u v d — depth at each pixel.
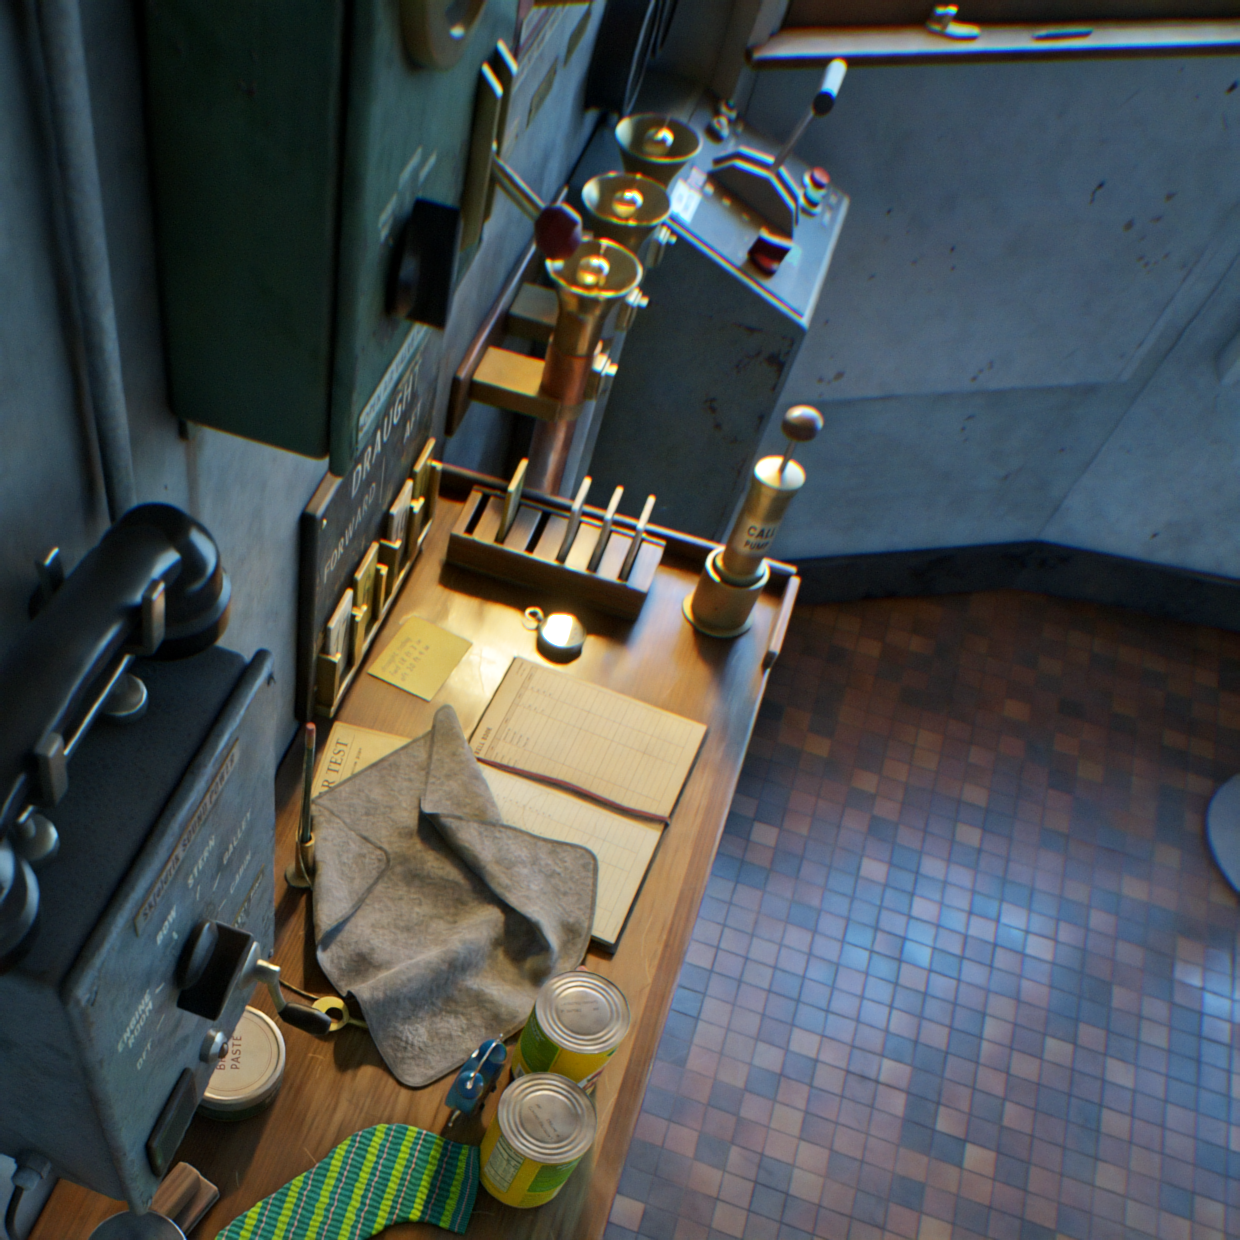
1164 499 2.363
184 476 0.681
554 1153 0.836
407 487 1.119
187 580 0.526
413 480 1.141
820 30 1.546
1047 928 2.174
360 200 0.498
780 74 1.556
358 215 0.503
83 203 0.457
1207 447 2.258
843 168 1.677
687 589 1.249
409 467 1.135
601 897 1.051
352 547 1.038
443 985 0.997
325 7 0.445
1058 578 2.540
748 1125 1.964
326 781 1.108
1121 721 2.419
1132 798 2.326
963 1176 1.939
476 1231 0.914
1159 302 1.951
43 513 0.545
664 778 1.116
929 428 2.197
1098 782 2.341
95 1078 0.553
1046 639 2.519
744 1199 1.904
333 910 1.024
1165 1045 2.070
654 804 1.104
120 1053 0.569
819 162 1.665
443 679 1.173
